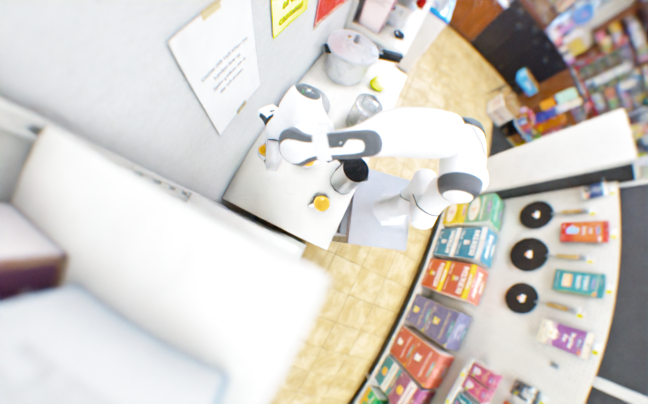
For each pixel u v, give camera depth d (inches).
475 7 69.38
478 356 38.29
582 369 16.77
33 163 2.90
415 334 56.47
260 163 27.04
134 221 4.06
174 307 4.28
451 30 91.04
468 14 75.70
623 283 16.11
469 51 93.83
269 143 21.68
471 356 40.08
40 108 2.90
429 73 80.06
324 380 61.82
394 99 33.31
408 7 25.50
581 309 21.51
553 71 72.08
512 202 48.30
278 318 4.97
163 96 8.43
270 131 18.94
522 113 78.29
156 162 10.81
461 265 51.86
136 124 7.71
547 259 32.50
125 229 3.98
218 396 3.55
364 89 31.75
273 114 17.76
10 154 2.30
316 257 62.71
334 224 29.46
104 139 6.22
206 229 4.60
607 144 19.76
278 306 4.99
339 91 30.49
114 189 3.89
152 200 4.22
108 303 3.71
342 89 30.65
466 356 41.39
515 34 69.54
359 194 38.16
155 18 4.96
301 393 59.53
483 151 12.08
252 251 4.88
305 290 5.18
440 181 14.09
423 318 55.94
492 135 90.57
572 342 19.89
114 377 2.28
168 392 2.85
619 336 13.91
